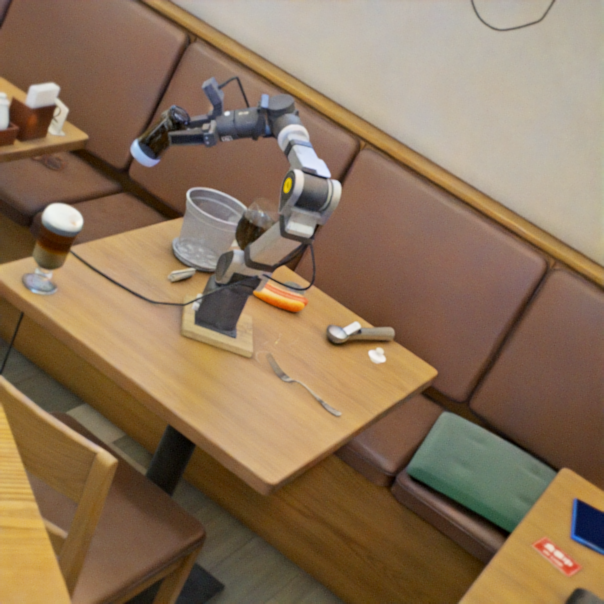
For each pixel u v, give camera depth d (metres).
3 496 1.340
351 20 3.220
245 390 2.272
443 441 2.954
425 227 3.105
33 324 3.327
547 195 3.068
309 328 2.600
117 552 2.164
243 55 3.315
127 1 3.420
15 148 2.758
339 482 2.961
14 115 2.785
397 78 3.193
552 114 3.017
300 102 3.272
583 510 2.398
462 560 2.844
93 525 1.861
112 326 2.270
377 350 2.390
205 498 3.156
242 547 3.047
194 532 2.307
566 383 2.990
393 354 2.662
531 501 2.861
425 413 3.114
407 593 2.937
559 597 2.117
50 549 1.300
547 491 2.423
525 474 2.958
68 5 3.485
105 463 1.784
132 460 3.165
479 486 2.826
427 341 3.133
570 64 2.969
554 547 2.248
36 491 2.209
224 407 2.192
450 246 3.081
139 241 2.617
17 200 3.203
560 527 2.324
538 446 3.044
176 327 2.367
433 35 3.120
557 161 3.036
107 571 2.114
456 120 3.140
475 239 3.057
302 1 3.276
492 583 2.069
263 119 2.319
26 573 1.255
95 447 1.806
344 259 3.207
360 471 2.866
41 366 3.346
